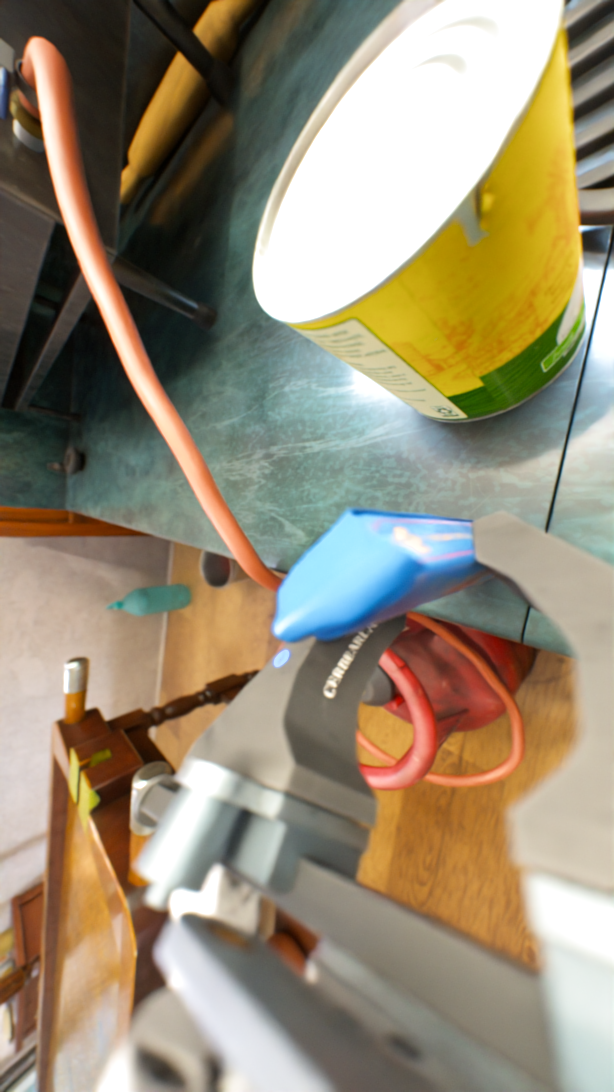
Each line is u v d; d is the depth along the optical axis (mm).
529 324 93
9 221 210
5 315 315
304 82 232
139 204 468
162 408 181
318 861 52
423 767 320
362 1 198
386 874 1061
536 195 63
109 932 701
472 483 149
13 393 641
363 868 1122
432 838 960
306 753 64
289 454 235
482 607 145
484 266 70
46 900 1014
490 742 860
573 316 104
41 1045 1043
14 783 1807
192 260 348
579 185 110
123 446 495
